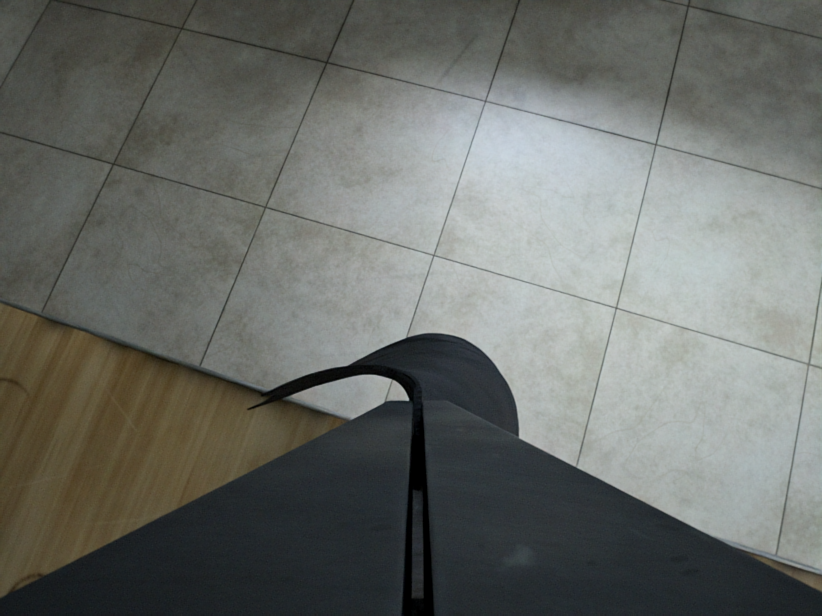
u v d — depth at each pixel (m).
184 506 0.052
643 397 1.174
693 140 1.315
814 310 1.199
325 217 1.316
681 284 1.230
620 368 1.192
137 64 1.455
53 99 1.443
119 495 0.447
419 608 0.076
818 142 1.297
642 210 1.278
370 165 1.343
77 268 1.319
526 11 1.429
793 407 1.152
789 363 1.175
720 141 1.310
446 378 0.184
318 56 1.429
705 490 1.122
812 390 1.158
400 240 1.291
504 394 0.257
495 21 1.427
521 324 1.227
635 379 1.185
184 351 1.254
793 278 1.219
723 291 1.221
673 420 1.159
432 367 0.205
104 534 0.440
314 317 1.257
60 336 0.483
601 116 1.343
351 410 1.201
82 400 0.468
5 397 0.472
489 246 1.276
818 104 1.321
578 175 1.308
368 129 1.368
